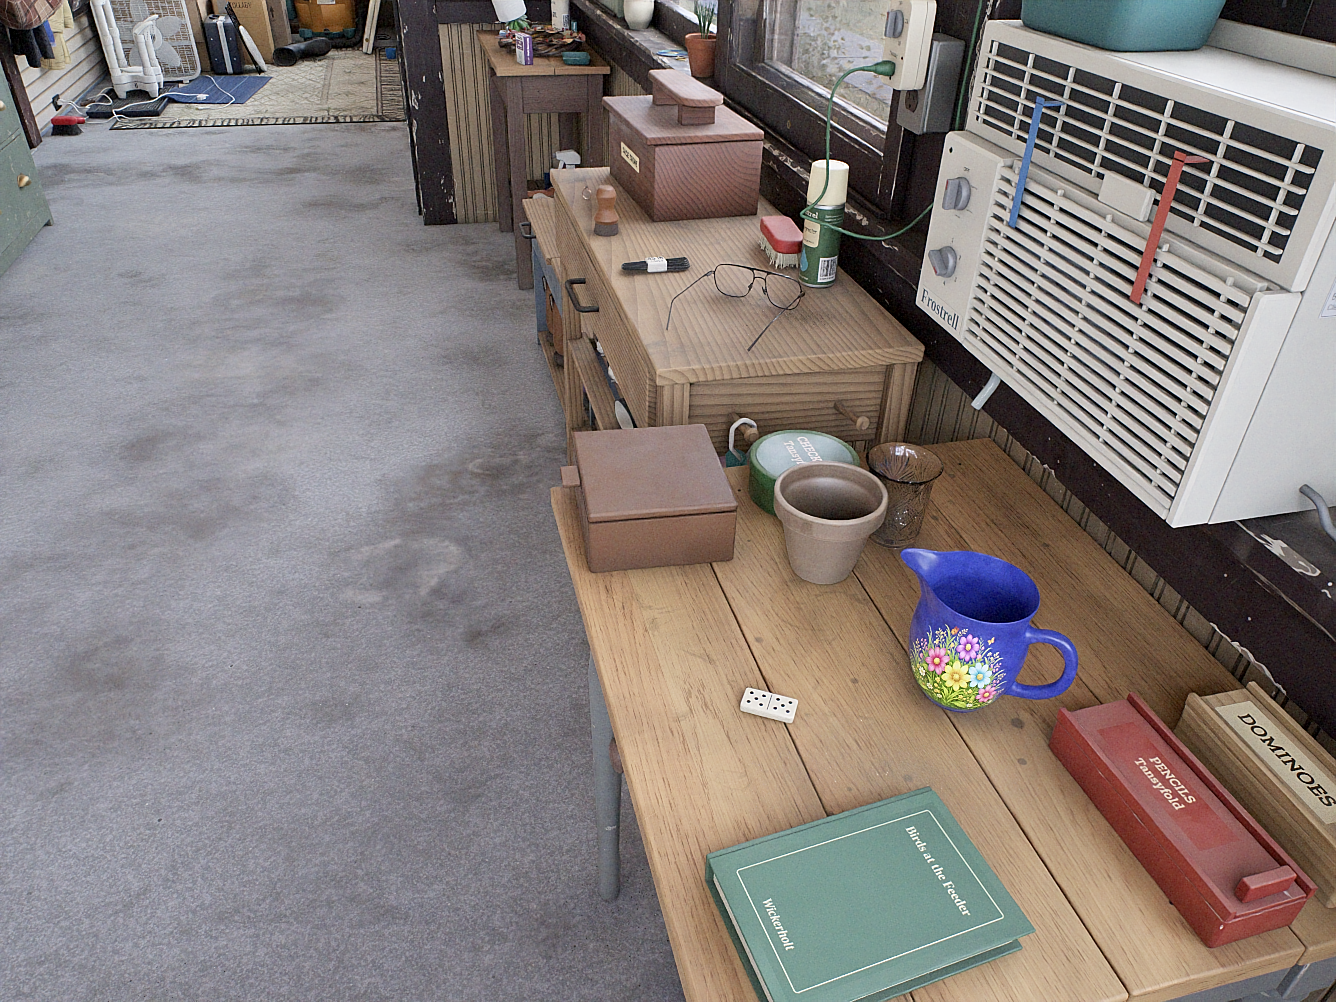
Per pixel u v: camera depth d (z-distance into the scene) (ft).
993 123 3.269
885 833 2.353
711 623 3.119
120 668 6.241
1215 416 2.391
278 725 5.886
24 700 5.993
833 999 2.012
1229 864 2.276
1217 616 2.966
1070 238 2.840
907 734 2.750
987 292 3.354
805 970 2.061
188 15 20.694
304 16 24.109
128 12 20.407
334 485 8.059
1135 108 2.603
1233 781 2.569
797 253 4.809
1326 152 2.098
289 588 6.950
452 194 13.319
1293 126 2.169
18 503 7.716
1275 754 2.538
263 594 6.887
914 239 4.473
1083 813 2.542
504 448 8.625
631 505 3.225
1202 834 2.342
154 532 7.452
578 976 4.642
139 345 10.114
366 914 4.875
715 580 3.302
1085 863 2.416
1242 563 2.698
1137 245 2.579
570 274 5.837
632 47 8.844
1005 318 3.285
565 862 5.156
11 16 14.518
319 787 5.513
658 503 3.239
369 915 4.871
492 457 8.494
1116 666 3.008
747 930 2.134
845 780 2.610
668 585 3.272
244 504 7.795
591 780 5.610
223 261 12.135
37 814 5.309
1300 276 2.203
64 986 4.530
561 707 6.075
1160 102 2.538
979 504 3.734
